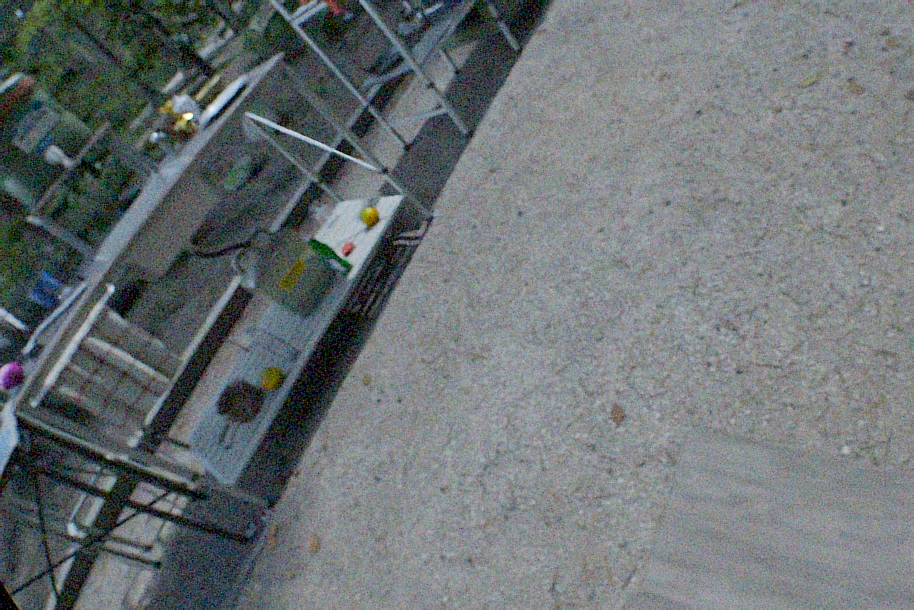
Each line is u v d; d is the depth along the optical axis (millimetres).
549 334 1405
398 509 1342
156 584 1735
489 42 2911
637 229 1449
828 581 228
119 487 2189
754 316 1108
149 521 2010
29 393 1099
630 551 970
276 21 4885
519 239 1718
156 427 2322
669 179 1493
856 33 1400
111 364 1215
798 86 1415
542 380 1329
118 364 1223
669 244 1355
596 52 2164
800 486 261
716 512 278
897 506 229
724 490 282
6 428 1199
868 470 246
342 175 2966
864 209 1095
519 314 1513
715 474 290
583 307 1394
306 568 1393
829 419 905
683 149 1532
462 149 2320
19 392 1095
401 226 2221
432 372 1577
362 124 3140
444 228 2018
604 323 1324
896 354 896
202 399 2348
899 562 214
